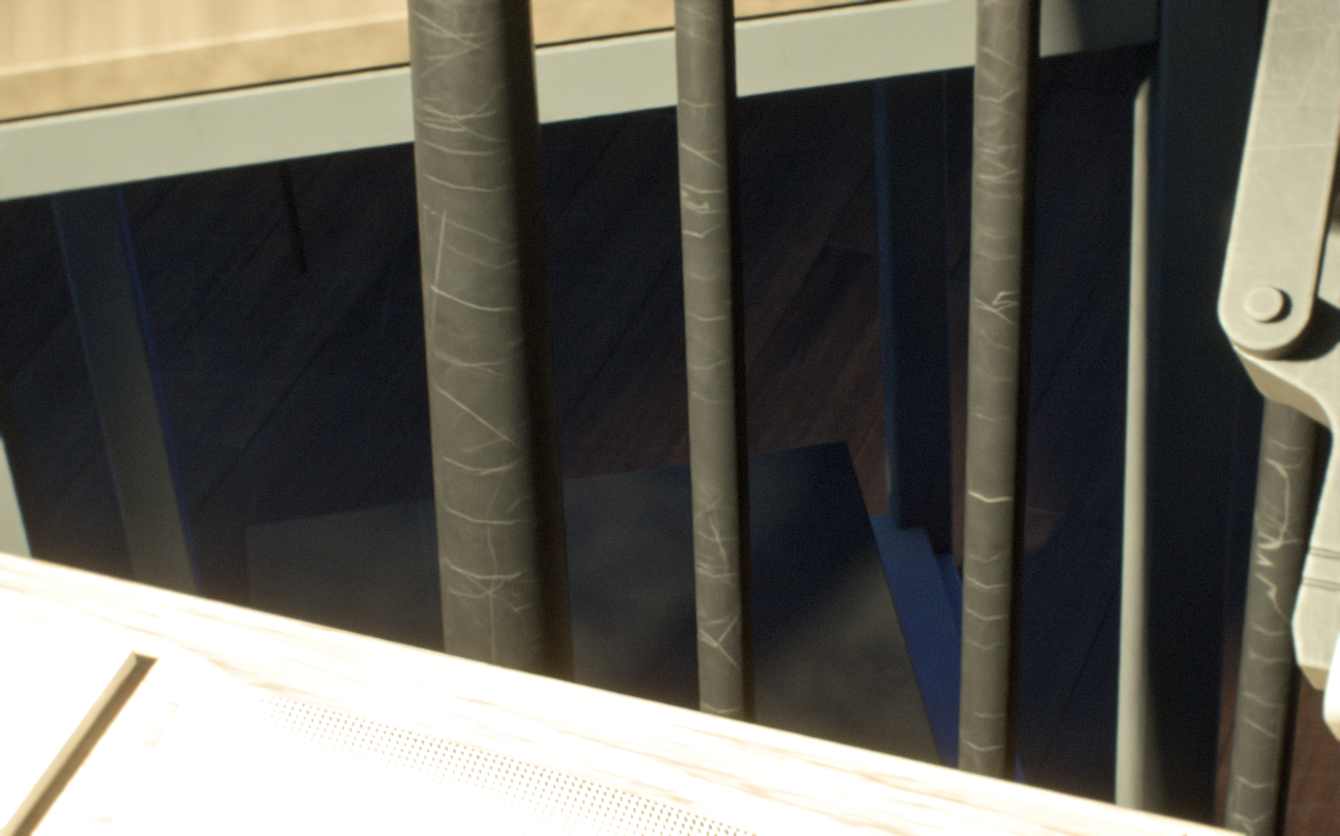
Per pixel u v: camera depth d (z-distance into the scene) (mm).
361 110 850
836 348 1884
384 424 1856
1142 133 911
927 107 1384
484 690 590
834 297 1922
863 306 1913
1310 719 1626
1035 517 1758
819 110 2076
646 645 1332
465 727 583
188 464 1840
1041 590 1713
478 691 590
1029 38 677
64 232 1358
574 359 1892
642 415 1848
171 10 841
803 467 1413
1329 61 431
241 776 573
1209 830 552
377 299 1949
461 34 700
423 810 563
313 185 2047
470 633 785
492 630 781
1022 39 676
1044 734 1630
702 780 569
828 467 1411
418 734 578
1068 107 2061
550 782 567
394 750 575
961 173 2012
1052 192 1990
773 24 852
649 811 560
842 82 867
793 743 575
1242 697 738
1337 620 414
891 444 1509
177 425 1868
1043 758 1618
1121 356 1862
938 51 865
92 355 1400
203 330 1937
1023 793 562
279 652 602
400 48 838
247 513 1803
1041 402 1834
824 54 860
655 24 845
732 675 780
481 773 569
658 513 1395
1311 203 426
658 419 1844
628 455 1821
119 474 1442
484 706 587
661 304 1927
